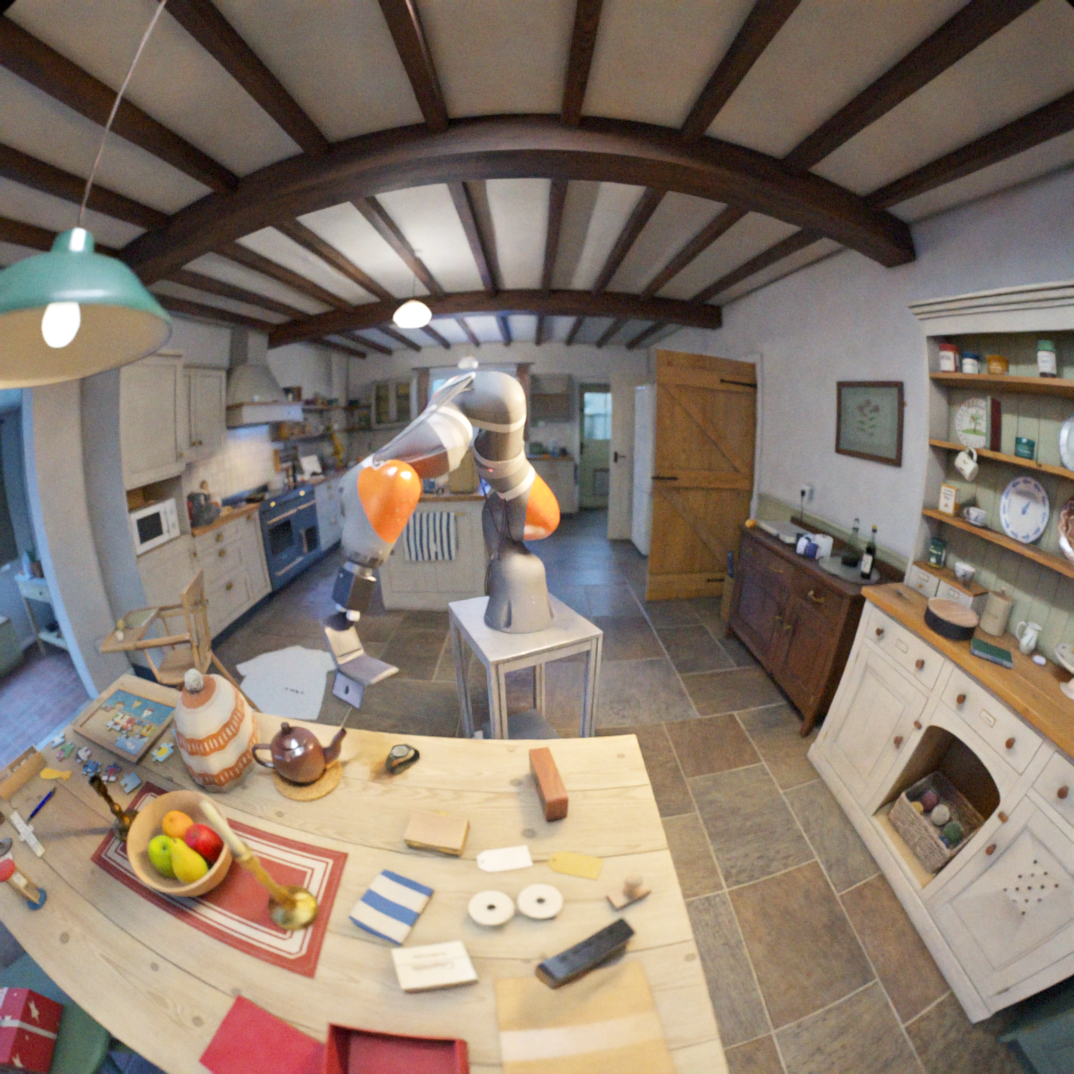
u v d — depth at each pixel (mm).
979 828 571
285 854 493
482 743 877
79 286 140
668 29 379
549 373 6035
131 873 283
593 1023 257
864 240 1052
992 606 791
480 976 340
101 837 309
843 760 1287
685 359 2869
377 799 683
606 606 3359
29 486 981
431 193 1463
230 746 620
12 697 974
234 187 839
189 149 504
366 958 337
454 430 855
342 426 5941
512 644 1257
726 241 1882
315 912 389
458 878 525
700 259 2265
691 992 286
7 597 1360
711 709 2041
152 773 544
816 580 1738
